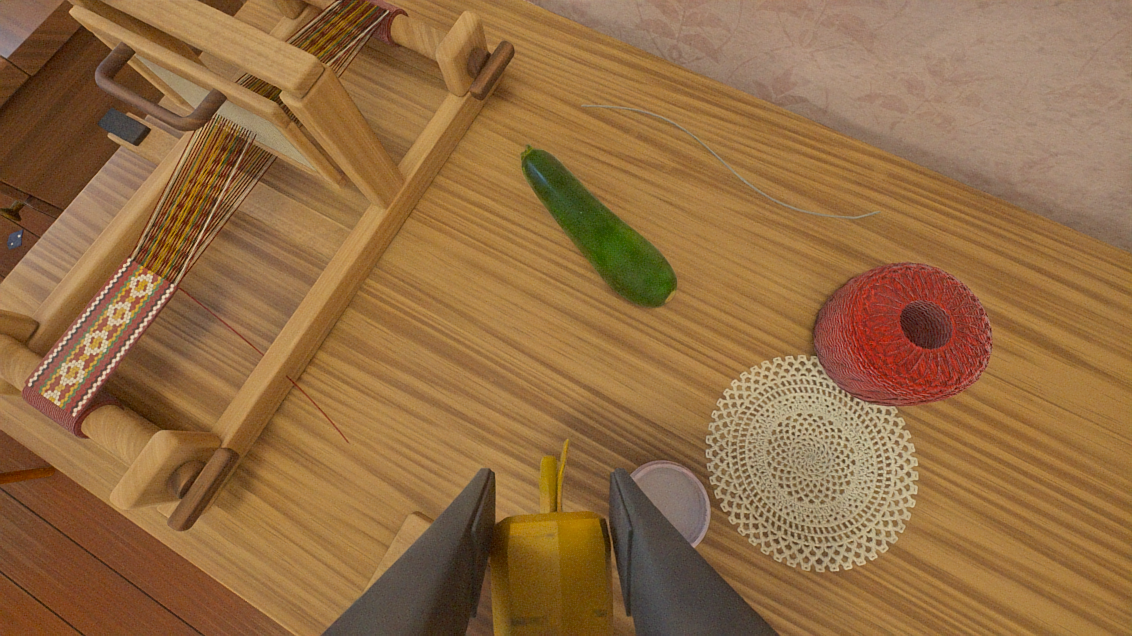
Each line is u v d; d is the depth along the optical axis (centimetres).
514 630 11.7
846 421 41.0
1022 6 35.1
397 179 42.7
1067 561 37.9
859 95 47.6
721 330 43.4
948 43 39.6
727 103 49.6
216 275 46.2
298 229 45.5
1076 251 44.4
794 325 43.4
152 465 33.3
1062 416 40.7
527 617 11.7
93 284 43.6
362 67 52.0
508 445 41.4
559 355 43.3
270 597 38.8
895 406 38.8
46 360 36.5
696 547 38.9
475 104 48.5
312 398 42.9
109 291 37.8
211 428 42.5
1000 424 40.7
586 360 43.1
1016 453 40.0
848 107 49.4
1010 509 39.0
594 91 50.4
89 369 36.2
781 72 49.7
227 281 46.0
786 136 48.4
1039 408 40.9
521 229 46.6
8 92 52.5
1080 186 44.7
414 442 41.7
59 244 47.6
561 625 11.5
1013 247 44.7
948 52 40.2
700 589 8.7
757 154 47.9
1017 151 44.7
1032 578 37.6
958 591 37.6
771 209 46.4
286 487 41.0
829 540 38.7
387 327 44.4
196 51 68.5
